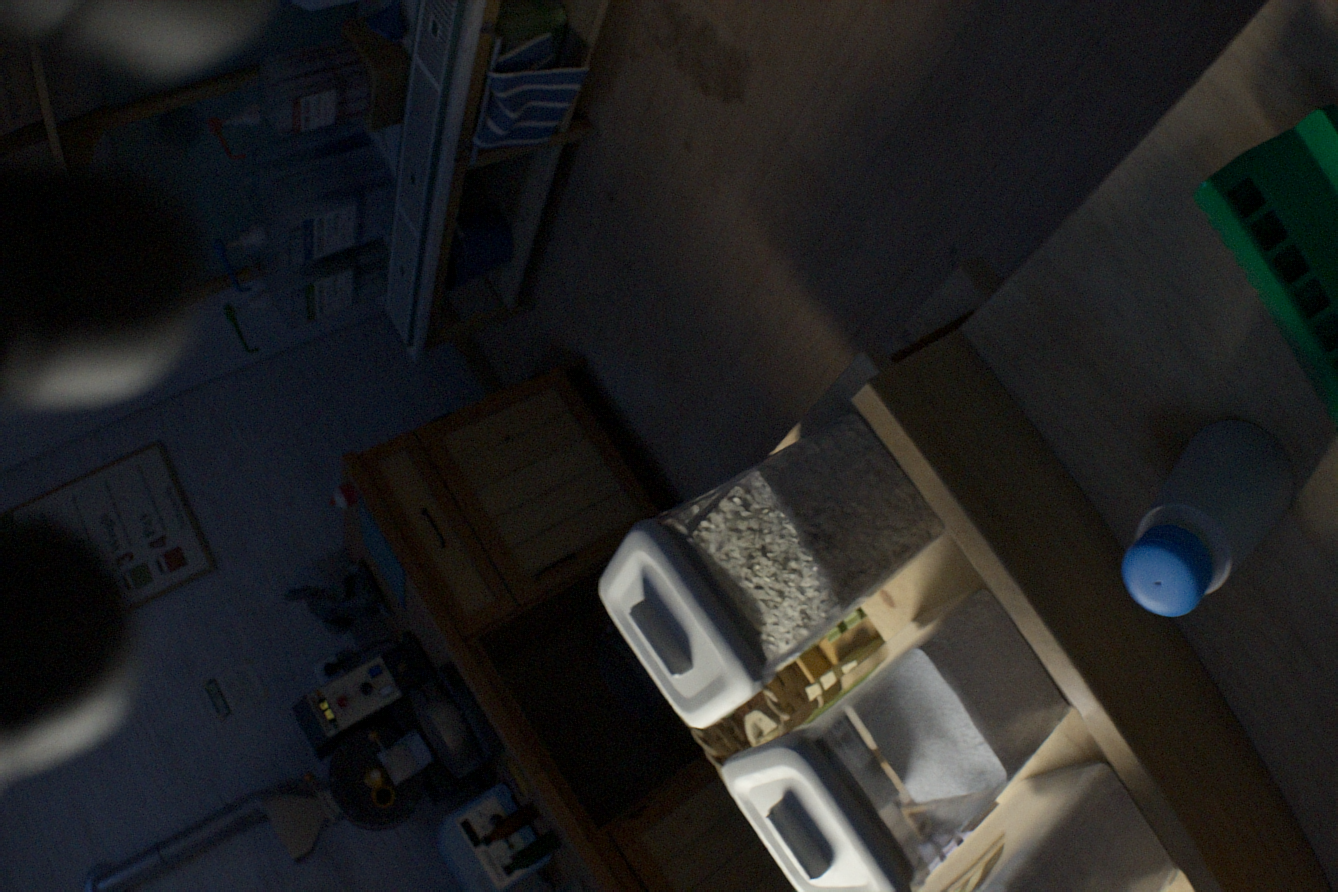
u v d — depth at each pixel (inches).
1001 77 50.18
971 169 54.91
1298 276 11.69
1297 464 14.20
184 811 89.39
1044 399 18.59
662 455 101.75
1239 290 14.01
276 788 94.60
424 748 87.72
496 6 64.46
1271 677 16.06
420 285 92.34
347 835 94.88
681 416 95.22
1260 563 15.54
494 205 101.54
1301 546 14.64
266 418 116.29
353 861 93.66
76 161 65.25
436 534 89.53
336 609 98.93
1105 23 43.21
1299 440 14.02
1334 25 10.49
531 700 109.92
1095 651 16.57
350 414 120.94
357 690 89.62
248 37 72.82
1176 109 13.61
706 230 79.30
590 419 102.10
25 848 79.44
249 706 98.02
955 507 17.33
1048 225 52.05
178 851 83.64
